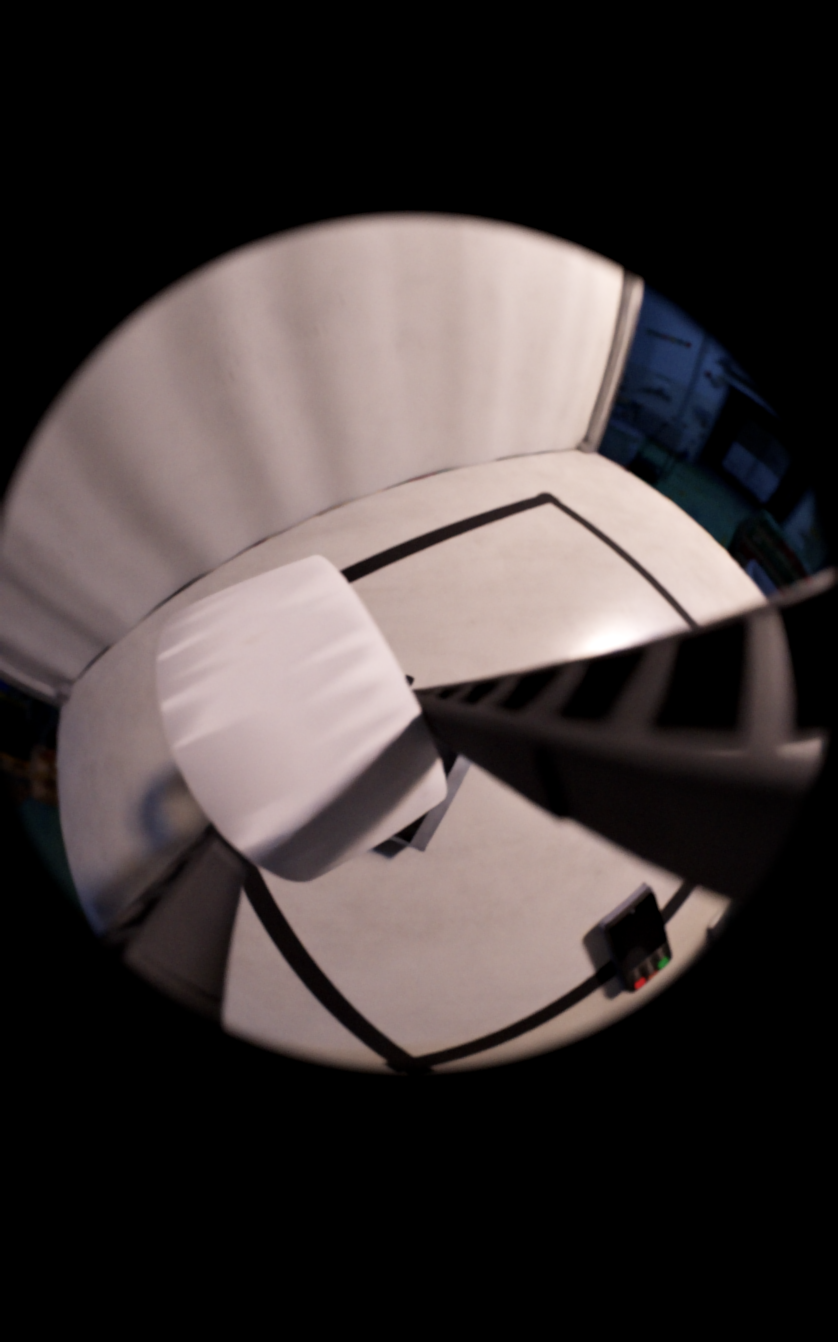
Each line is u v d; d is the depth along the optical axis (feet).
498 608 1.082
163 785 0.733
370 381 0.979
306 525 1.476
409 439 1.421
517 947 0.448
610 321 0.773
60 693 0.846
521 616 1.057
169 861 0.568
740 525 5.871
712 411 6.568
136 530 0.871
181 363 0.439
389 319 0.702
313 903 0.562
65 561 0.606
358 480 1.475
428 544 1.303
